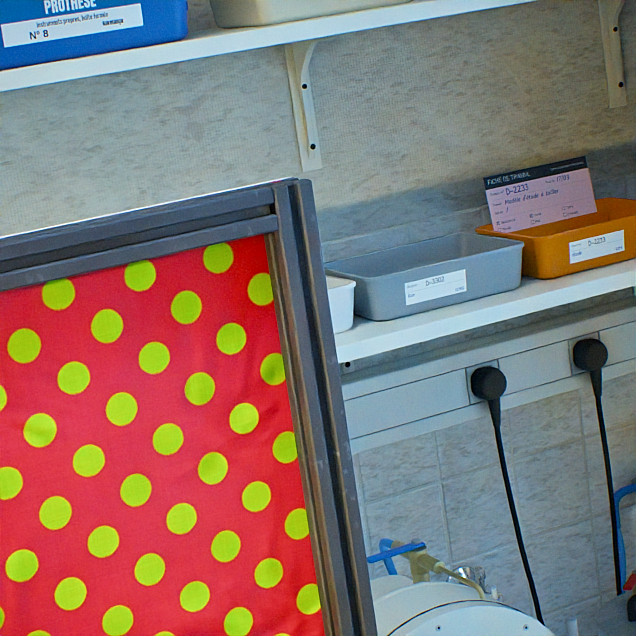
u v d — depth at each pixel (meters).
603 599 2.185
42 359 1.100
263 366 1.174
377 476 2.006
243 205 1.119
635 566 2.201
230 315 1.157
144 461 1.142
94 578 1.136
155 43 1.591
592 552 2.166
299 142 1.908
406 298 1.777
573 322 2.048
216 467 1.167
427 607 1.675
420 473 2.033
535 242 1.851
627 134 2.117
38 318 1.095
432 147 1.992
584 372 2.064
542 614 2.144
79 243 1.071
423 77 1.974
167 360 1.140
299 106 1.902
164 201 1.847
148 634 1.160
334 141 1.932
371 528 2.012
